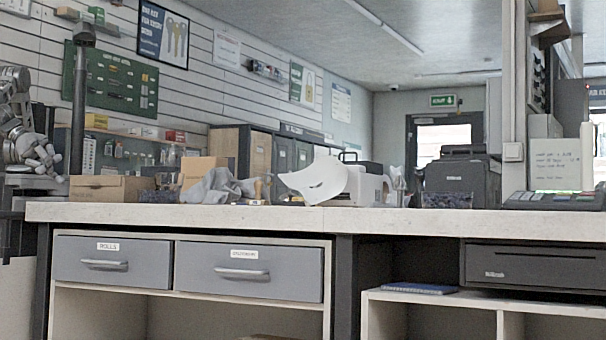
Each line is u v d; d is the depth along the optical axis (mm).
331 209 1539
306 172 1753
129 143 4541
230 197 1997
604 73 7666
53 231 1968
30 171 2448
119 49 4752
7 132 2142
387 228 1477
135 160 4592
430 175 1623
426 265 2085
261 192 2163
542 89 3444
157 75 5090
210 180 2037
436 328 1739
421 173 1772
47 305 1944
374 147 9082
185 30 5427
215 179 2077
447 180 1604
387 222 1478
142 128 4695
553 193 1497
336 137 8061
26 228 2615
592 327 1580
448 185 1601
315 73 7547
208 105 5710
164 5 5207
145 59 4998
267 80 6609
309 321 2027
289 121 7004
